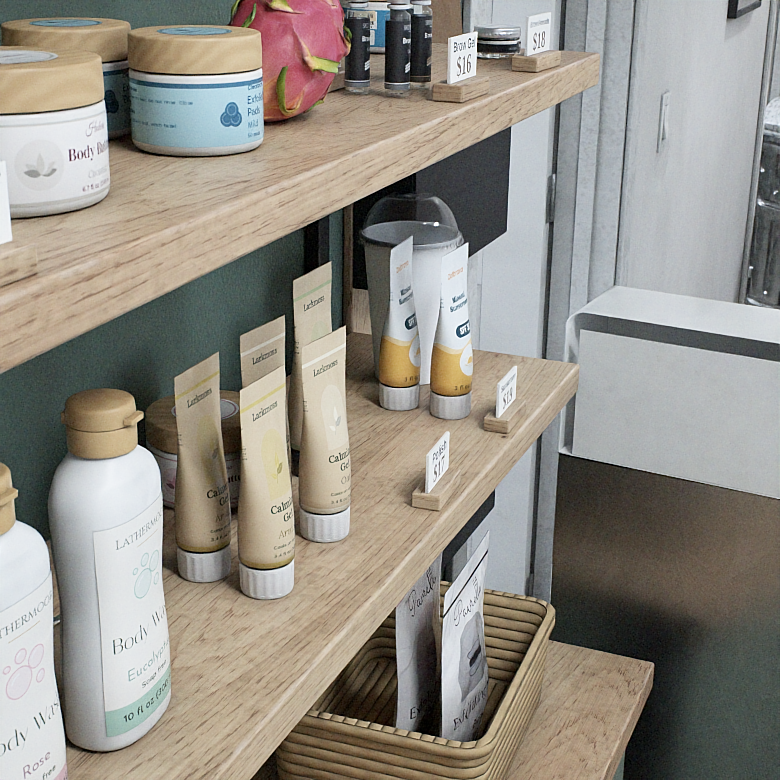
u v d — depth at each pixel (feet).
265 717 2.469
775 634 4.546
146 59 2.356
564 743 4.140
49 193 1.948
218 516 2.889
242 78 2.386
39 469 3.155
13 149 1.906
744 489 4.443
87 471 2.216
